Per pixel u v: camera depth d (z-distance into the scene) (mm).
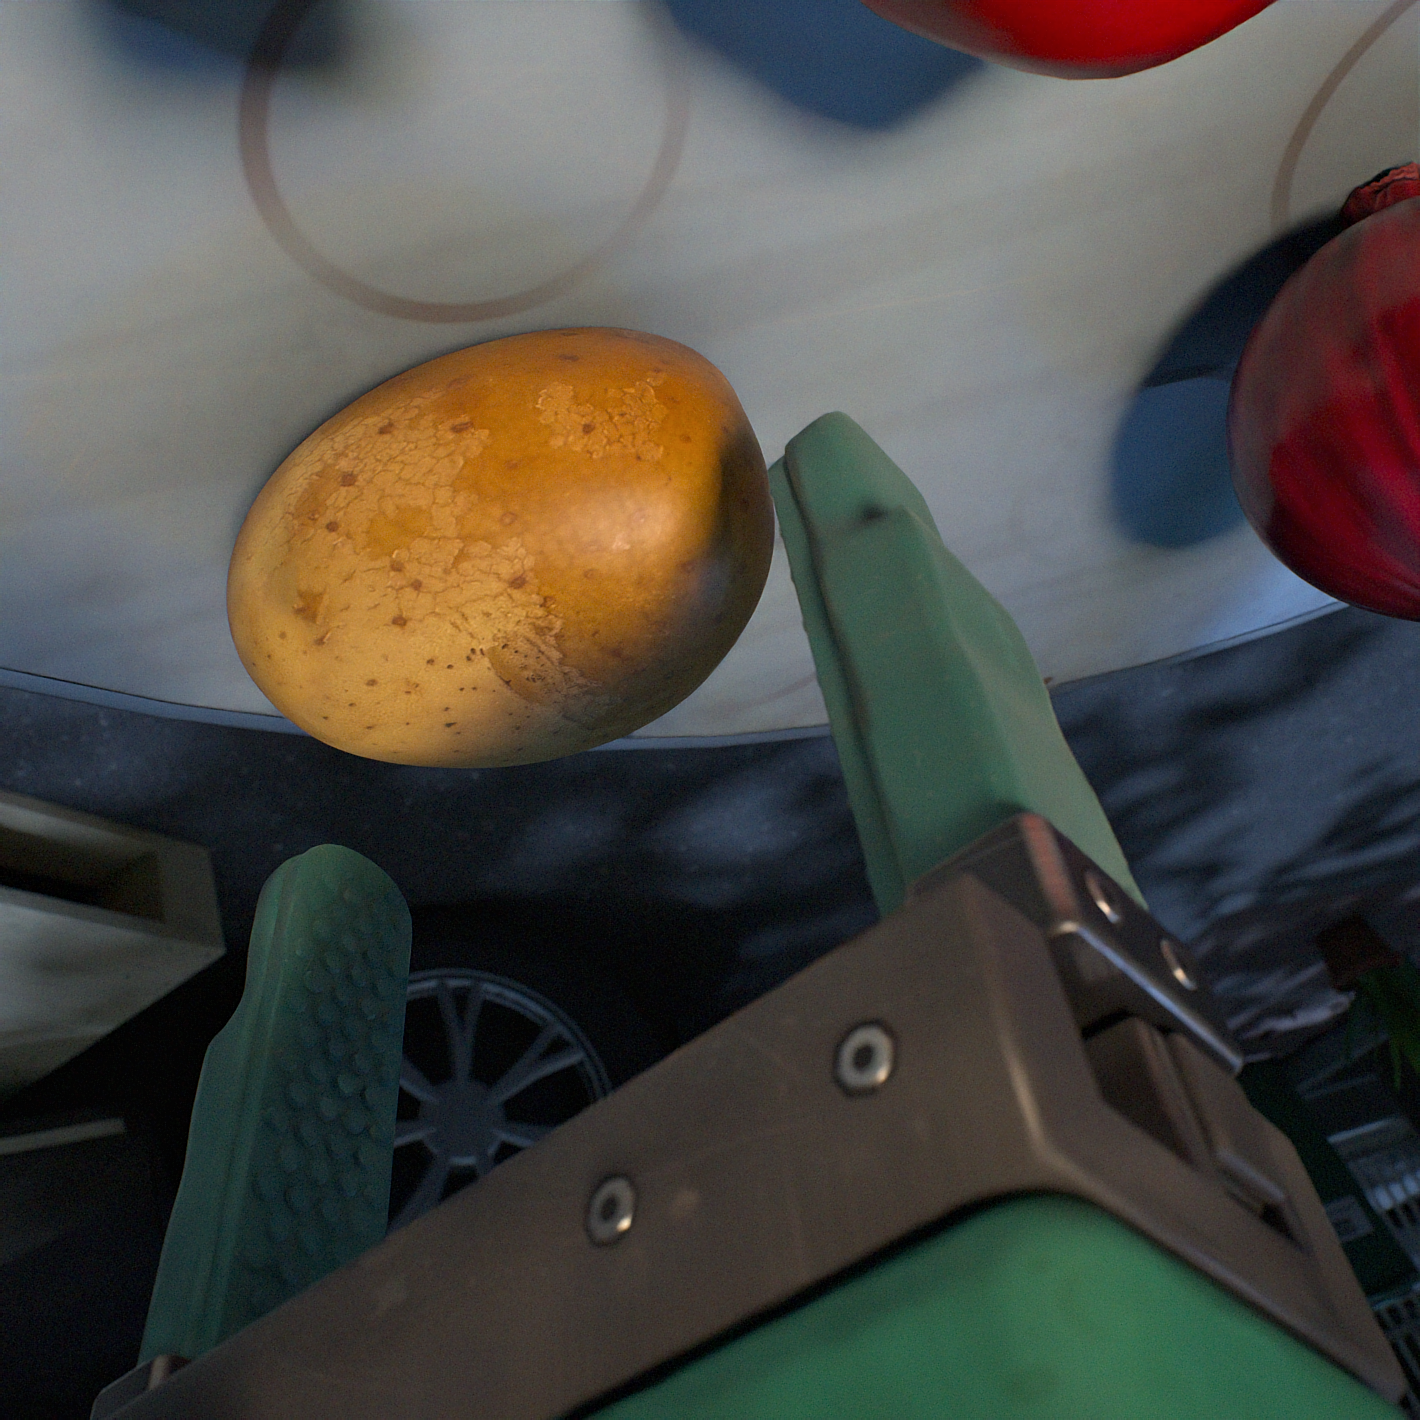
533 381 179
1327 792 2918
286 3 162
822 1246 74
